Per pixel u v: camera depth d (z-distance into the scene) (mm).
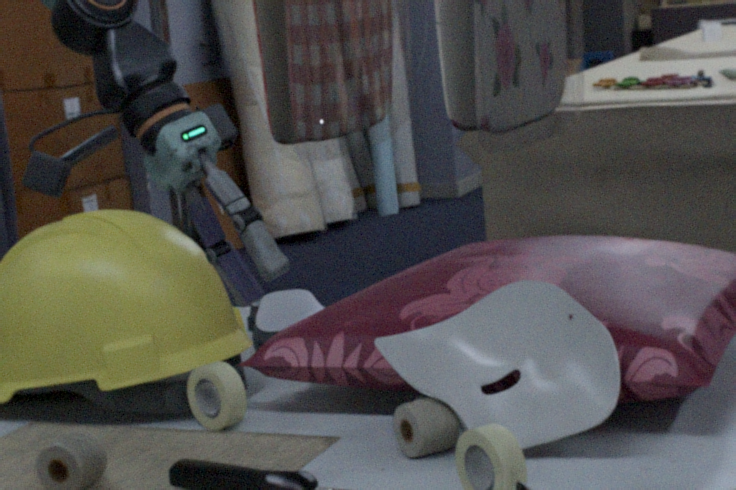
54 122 5940
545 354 1102
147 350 1217
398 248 6395
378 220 7225
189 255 1277
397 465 1073
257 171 6696
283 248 6646
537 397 1088
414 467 1065
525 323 1115
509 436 955
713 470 1005
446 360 1123
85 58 6070
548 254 1272
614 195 3418
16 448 1192
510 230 3532
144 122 912
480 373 1115
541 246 1300
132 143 6322
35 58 5917
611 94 3579
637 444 1074
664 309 1133
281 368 1206
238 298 927
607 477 1009
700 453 1042
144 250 1254
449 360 1124
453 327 1138
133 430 1215
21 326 1250
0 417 1295
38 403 1332
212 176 899
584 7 13662
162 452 1148
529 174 3484
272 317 1459
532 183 3485
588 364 1075
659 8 12562
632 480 999
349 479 1051
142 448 1163
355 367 1178
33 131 5986
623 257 1253
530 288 1119
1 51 5965
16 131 6019
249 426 1203
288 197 6654
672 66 4402
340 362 1185
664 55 4710
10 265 1303
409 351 1117
